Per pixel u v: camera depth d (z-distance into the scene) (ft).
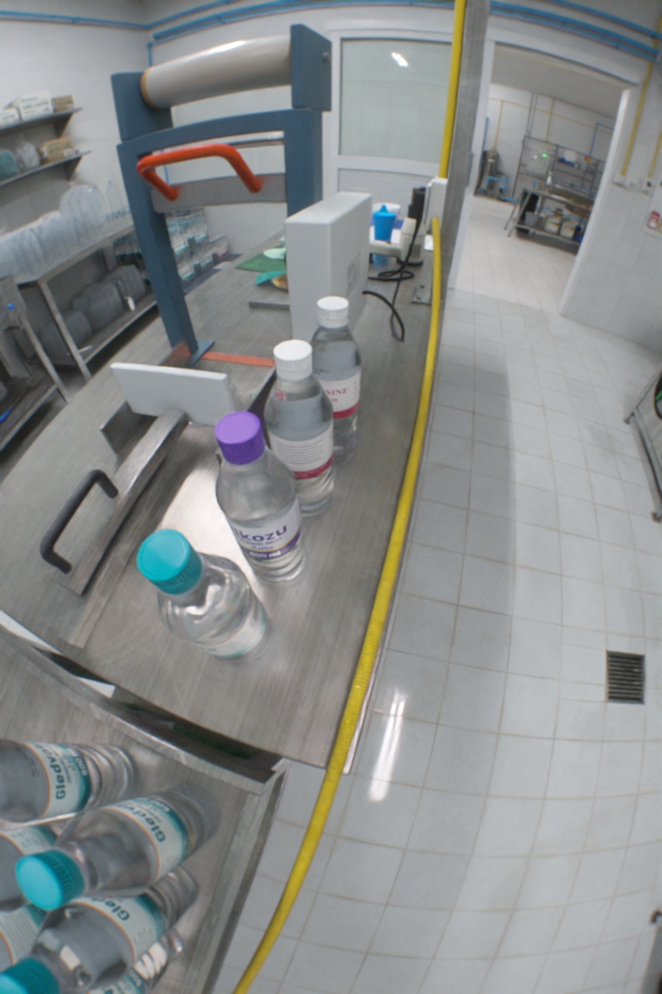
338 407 1.328
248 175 1.114
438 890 2.090
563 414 5.863
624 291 7.087
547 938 1.498
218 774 0.803
